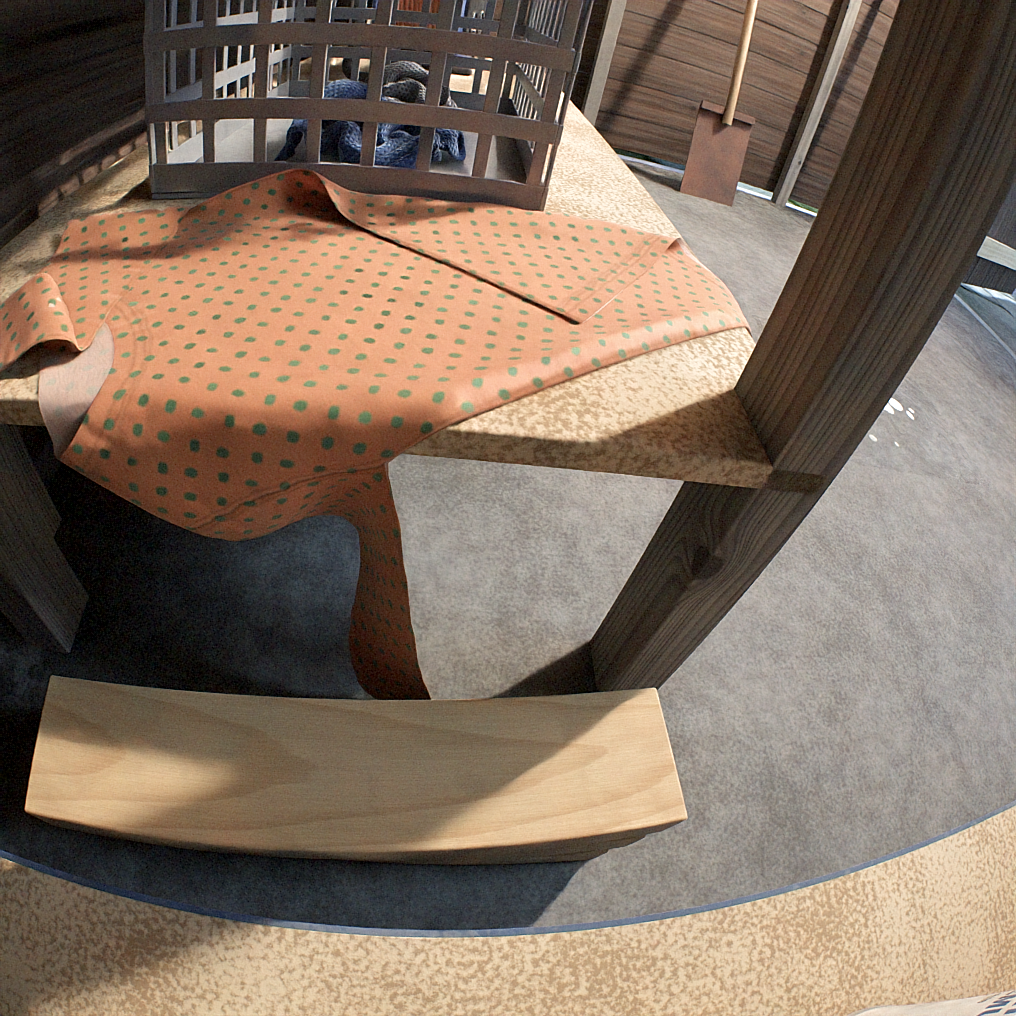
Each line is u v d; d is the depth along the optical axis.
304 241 0.326
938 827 0.399
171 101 0.305
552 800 0.294
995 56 0.111
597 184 0.514
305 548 0.510
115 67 0.433
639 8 1.330
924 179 0.154
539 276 0.334
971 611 0.603
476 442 0.241
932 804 0.417
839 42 1.305
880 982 0.216
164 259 0.292
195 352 0.238
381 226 0.351
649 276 0.372
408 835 0.268
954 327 1.404
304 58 1.132
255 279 0.288
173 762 0.265
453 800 0.286
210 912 0.213
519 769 0.304
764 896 0.260
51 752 0.245
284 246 0.319
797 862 0.377
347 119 0.336
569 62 0.315
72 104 0.387
